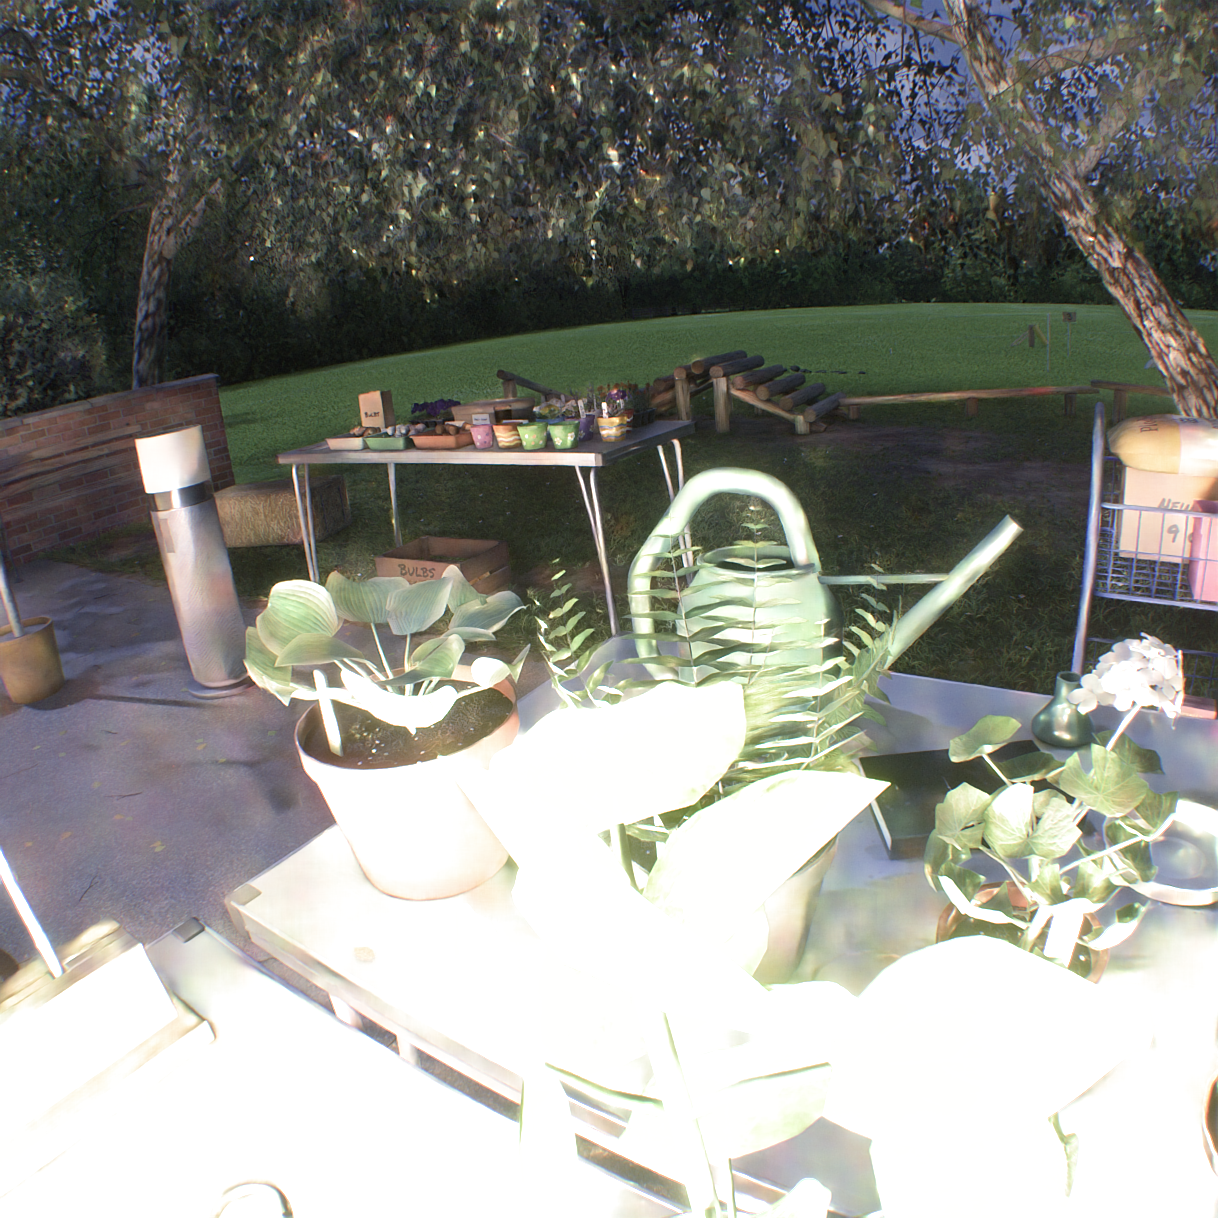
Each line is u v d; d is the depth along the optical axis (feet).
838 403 24.192
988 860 2.083
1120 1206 1.080
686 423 10.237
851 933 1.909
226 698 9.145
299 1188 1.322
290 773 7.405
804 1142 1.367
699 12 17.344
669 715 0.486
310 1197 1.303
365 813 2.029
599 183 12.384
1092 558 4.563
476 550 12.288
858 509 14.360
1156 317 10.729
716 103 11.547
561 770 0.457
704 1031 1.675
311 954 1.989
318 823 6.582
